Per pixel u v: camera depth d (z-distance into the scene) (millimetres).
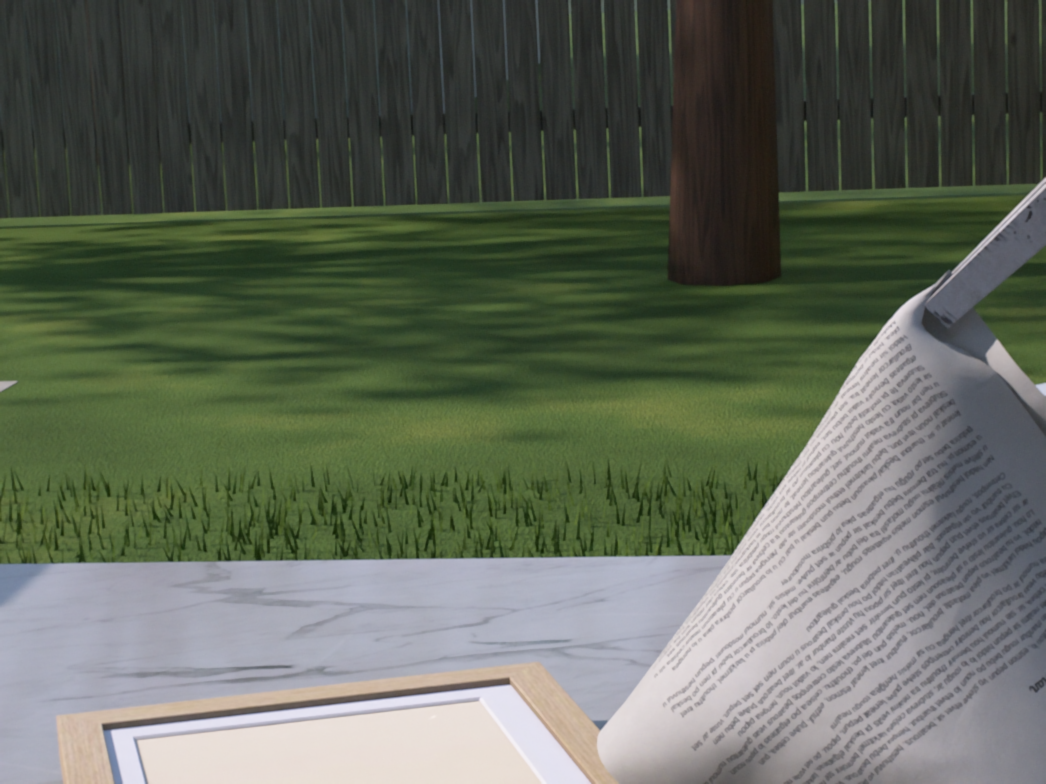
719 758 884
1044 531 889
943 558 878
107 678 1247
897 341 900
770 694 876
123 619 1359
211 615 1359
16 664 1280
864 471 890
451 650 1269
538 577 1410
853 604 875
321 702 1100
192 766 1029
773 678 877
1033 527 888
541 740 1038
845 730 863
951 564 877
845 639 871
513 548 4559
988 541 883
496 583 1401
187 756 1042
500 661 1246
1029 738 856
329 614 1350
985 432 893
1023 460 894
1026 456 895
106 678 1247
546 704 1075
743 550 910
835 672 869
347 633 1310
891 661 866
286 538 4647
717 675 889
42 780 1093
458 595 1378
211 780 1010
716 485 5003
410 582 1412
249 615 1356
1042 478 894
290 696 1104
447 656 1259
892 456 888
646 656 1243
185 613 1366
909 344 899
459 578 1416
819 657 872
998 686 863
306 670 1245
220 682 1231
